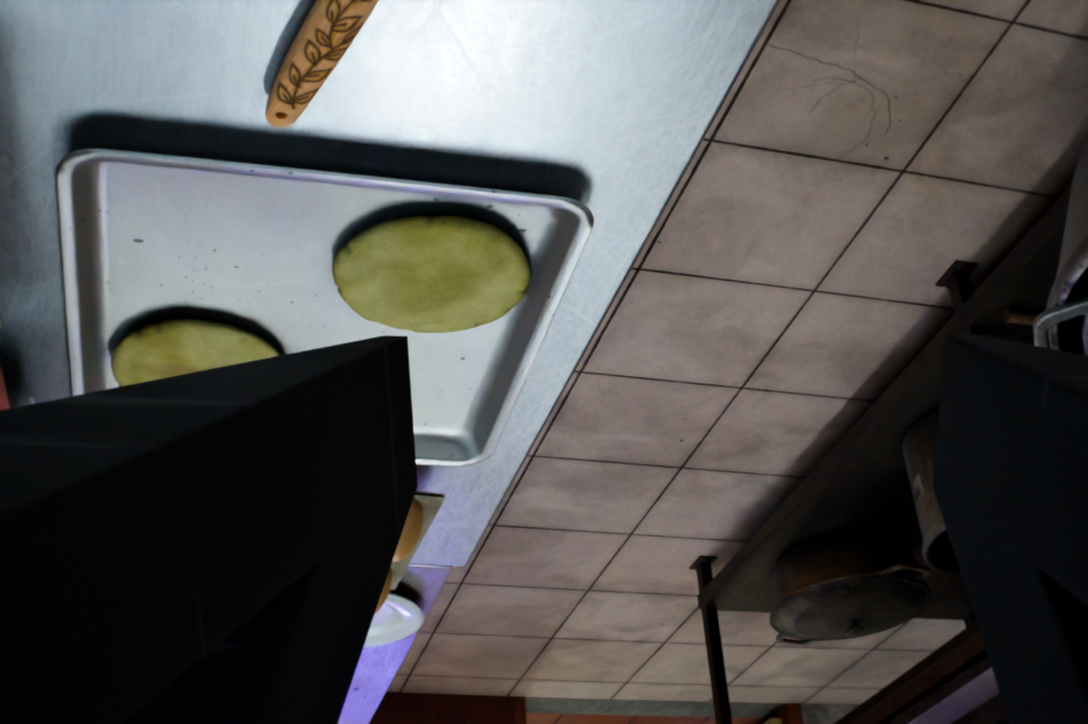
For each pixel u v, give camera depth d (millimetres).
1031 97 2005
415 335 824
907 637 3922
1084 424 60
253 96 645
